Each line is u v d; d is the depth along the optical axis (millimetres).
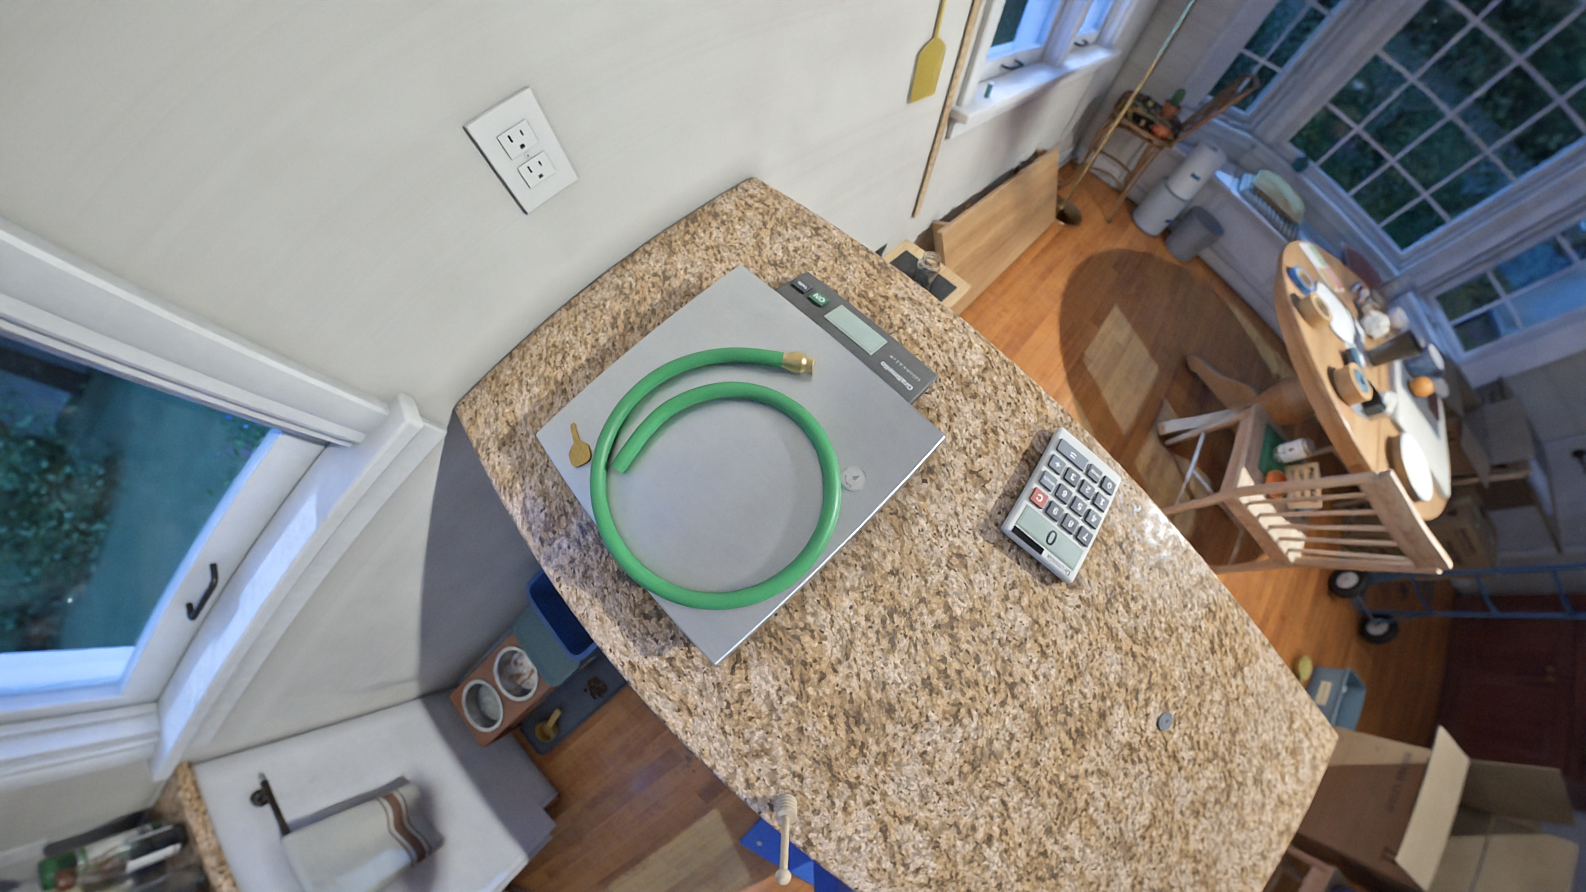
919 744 314
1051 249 1644
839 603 359
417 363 351
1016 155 1287
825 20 382
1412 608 981
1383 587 1046
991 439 407
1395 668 897
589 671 1104
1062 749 303
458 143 238
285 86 113
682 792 987
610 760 1013
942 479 395
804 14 358
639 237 490
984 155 1083
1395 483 394
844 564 370
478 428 416
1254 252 1415
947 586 362
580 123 310
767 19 338
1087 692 320
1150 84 1279
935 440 366
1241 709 293
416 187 236
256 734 352
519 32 204
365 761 548
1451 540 653
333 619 426
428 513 502
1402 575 784
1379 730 811
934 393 424
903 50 507
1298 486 618
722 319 408
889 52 495
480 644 941
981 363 436
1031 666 333
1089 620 344
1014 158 1298
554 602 919
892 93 586
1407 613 792
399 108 182
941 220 1270
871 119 614
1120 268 1626
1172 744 291
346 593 428
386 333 298
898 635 349
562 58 246
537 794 896
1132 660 327
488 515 635
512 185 304
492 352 432
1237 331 1532
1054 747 304
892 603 358
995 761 304
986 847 273
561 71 255
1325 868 426
